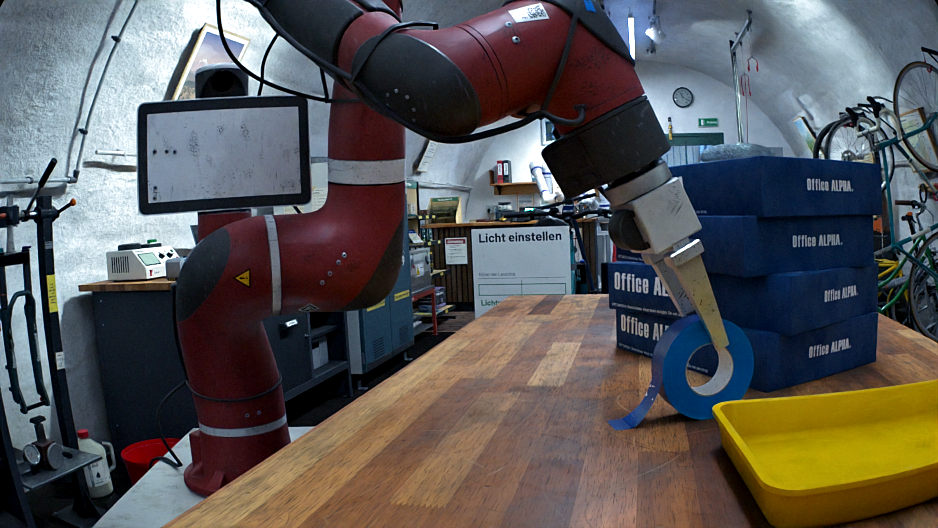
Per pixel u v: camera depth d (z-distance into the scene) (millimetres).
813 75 5604
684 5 5900
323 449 553
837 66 4923
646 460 492
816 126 6657
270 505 434
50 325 1992
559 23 503
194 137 876
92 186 2681
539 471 487
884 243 5240
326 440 577
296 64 3891
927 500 326
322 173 4002
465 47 479
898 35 3388
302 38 567
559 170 571
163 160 861
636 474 466
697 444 515
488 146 9258
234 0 2984
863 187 668
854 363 691
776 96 7252
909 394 478
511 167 9274
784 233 647
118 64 2523
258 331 903
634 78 529
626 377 752
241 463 891
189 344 860
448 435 582
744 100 8387
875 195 676
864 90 4717
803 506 331
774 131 8327
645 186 538
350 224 861
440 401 694
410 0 4397
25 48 1897
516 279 2157
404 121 499
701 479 443
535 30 496
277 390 942
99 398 2818
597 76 514
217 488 868
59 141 2362
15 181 2110
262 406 909
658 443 527
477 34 485
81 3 2086
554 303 1405
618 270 865
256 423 902
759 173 623
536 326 1131
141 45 2592
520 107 523
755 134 8401
